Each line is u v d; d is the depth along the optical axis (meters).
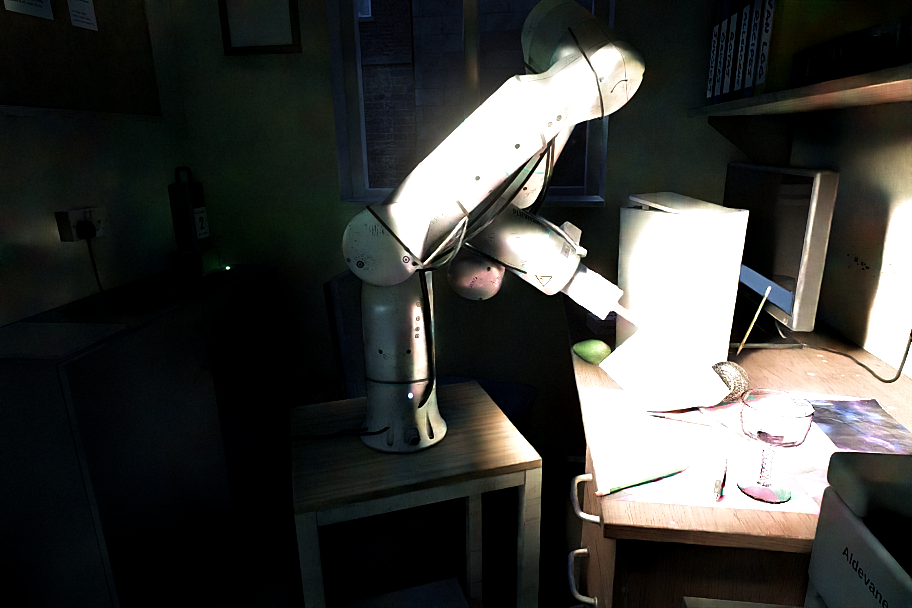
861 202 1.365
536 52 0.813
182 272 1.819
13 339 1.273
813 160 1.604
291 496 2.013
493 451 0.947
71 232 1.571
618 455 0.900
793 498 0.783
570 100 0.757
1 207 1.406
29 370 1.162
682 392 1.019
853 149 1.404
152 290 1.740
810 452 0.897
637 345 1.041
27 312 1.485
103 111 1.714
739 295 1.810
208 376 1.664
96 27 1.678
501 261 0.940
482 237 0.914
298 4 1.970
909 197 1.191
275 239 2.230
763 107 1.332
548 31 0.784
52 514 1.266
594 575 0.994
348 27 2.109
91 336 1.283
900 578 0.418
